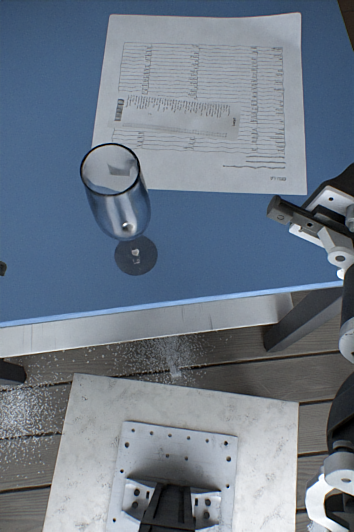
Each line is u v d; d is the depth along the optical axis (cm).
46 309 55.6
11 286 56.7
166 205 60.2
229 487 79.2
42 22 71.4
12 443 127.1
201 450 81.3
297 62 67.9
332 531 24.5
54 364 134.4
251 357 134.2
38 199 60.8
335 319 137.7
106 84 67.1
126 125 64.5
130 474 80.2
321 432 126.8
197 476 79.9
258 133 63.8
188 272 56.9
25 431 128.2
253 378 132.1
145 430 82.6
